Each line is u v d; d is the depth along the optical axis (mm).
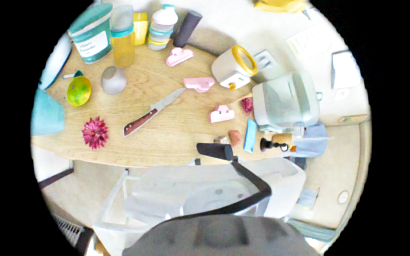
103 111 176
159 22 136
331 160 820
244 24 186
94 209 519
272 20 128
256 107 436
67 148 107
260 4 81
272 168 95
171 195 76
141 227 228
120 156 198
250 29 201
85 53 85
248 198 51
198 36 270
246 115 431
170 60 254
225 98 371
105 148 178
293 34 137
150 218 59
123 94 204
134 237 183
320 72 217
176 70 279
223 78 317
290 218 1262
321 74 223
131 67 209
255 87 443
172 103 272
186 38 239
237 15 156
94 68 144
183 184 97
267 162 111
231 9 137
